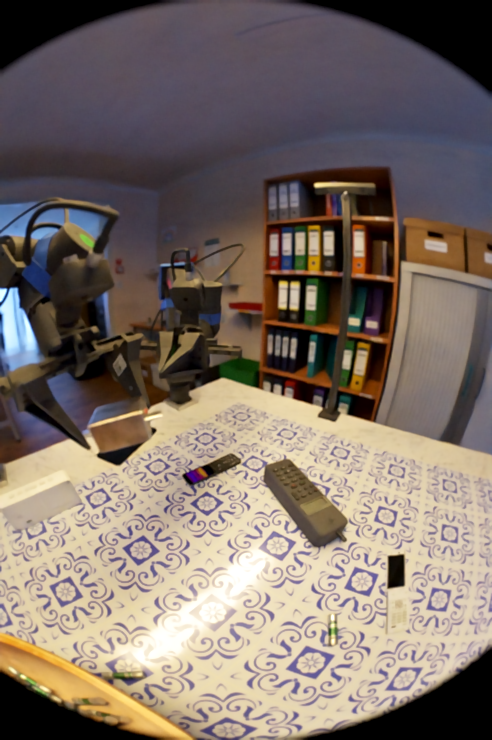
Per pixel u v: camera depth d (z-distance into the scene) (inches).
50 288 6.00
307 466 19.05
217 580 9.48
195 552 11.31
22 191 48.33
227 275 81.35
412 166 34.52
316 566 9.97
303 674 3.23
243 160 65.54
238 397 32.57
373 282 54.42
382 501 14.04
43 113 17.64
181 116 38.28
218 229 82.75
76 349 7.61
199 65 17.22
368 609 6.29
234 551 11.48
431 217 38.24
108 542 11.02
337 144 44.70
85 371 108.82
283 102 31.33
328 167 50.27
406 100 15.17
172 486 16.78
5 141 19.25
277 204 53.91
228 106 34.74
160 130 44.24
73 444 20.43
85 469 17.33
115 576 8.77
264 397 32.60
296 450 21.31
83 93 17.33
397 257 39.81
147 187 88.67
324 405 65.01
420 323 37.16
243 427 25.34
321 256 53.20
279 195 52.40
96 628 5.05
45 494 11.32
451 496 12.27
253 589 8.89
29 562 7.41
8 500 9.28
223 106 34.72
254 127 45.29
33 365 6.07
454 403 35.04
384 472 17.09
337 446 21.50
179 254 96.84
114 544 10.98
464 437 33.90
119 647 4.33
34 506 10.56
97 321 119.85
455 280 29.43
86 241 7.51
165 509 14.50
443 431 37.43
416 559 8.37
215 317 16.11
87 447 6.91
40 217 89.61
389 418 45.84
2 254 6.14
